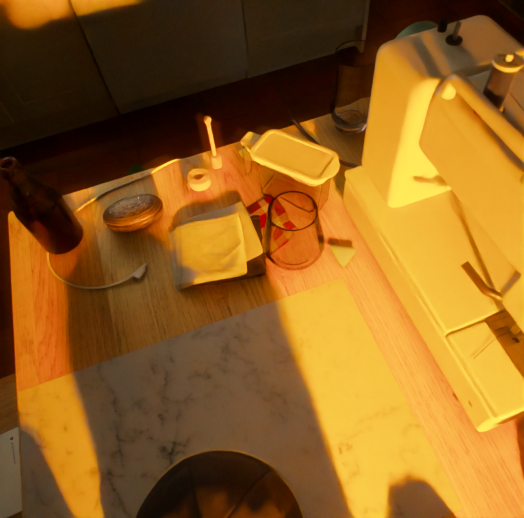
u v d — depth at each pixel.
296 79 2.116
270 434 0.574
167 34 1.774
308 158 0.694
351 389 0.596
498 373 0.510
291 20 1.930
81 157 1.947
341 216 0.749
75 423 0.600
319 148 0.703
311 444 0.564
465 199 0.478
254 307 0.672
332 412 0.583
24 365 0.651
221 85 2.135
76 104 1.893
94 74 1.819
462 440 0.554
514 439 0.550
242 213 0.751
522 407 0.490
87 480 0.562
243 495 0.441
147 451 0.575
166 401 0.607
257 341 0.642
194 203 0.788
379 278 0.682
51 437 0.593
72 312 0.691
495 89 0.417
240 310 0.671
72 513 0.543
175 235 0.748
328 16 1.973
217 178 0.815
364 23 2.051
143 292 0.700
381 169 0.613
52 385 0.631
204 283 0.698
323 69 2.140
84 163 1.926
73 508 0.546
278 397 0.598
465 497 0.521
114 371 0.635
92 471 0.567
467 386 0.533
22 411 0.614
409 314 0.630
